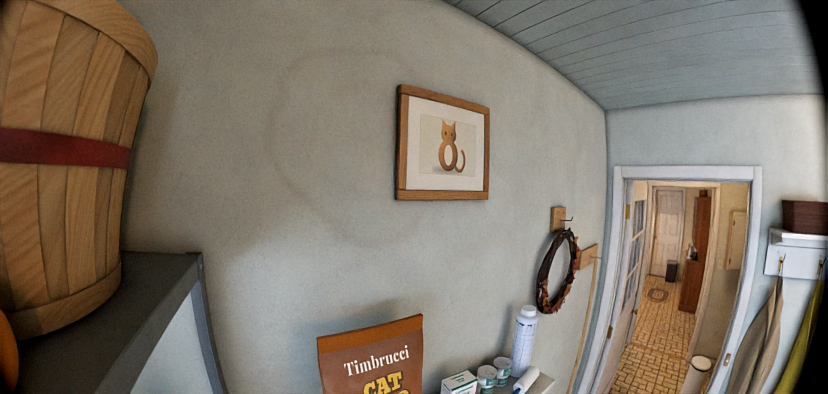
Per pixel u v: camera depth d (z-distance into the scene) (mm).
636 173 1136
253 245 444
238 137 426
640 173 1111
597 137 1232
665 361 1676
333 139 519
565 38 714
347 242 539
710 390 437
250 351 431
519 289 843
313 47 489
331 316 521
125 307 151
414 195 595
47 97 54
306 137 492
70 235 92
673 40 465
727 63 363
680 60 536
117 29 111
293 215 483
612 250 1267
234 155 423
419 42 614
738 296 450
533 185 859
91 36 84
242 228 433
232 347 412
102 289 132
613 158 1291
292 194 482
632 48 621
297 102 480
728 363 384
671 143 917
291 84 472
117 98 143
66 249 86
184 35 350
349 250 541
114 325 118
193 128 379
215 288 403
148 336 148
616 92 1019
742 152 482
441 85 649
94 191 125
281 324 468
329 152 516
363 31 541
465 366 728
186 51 357
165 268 277
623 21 513
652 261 4402
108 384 68
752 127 405
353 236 545
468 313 718
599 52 729
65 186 86
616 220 1257
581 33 656
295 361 479
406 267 610
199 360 372
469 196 678
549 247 938
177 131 362
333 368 401
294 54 471
